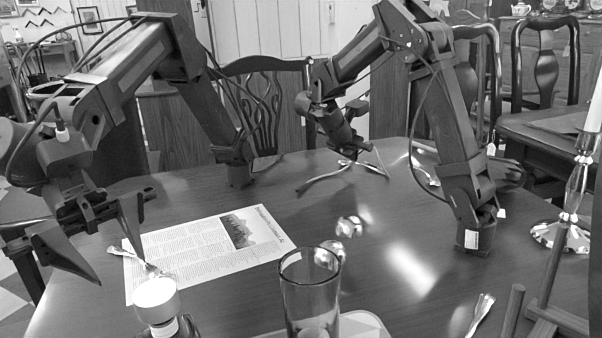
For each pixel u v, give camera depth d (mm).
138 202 478
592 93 3345
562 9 3735
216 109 801
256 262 684
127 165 1231
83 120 490
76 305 607
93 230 457
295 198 896
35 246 408
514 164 833
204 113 792
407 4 682
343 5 2079
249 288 623
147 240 767
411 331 526
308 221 801
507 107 2401
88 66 6351
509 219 766
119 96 553
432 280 617
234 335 536
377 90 3039
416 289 600
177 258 707
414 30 605
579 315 534
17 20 5837
